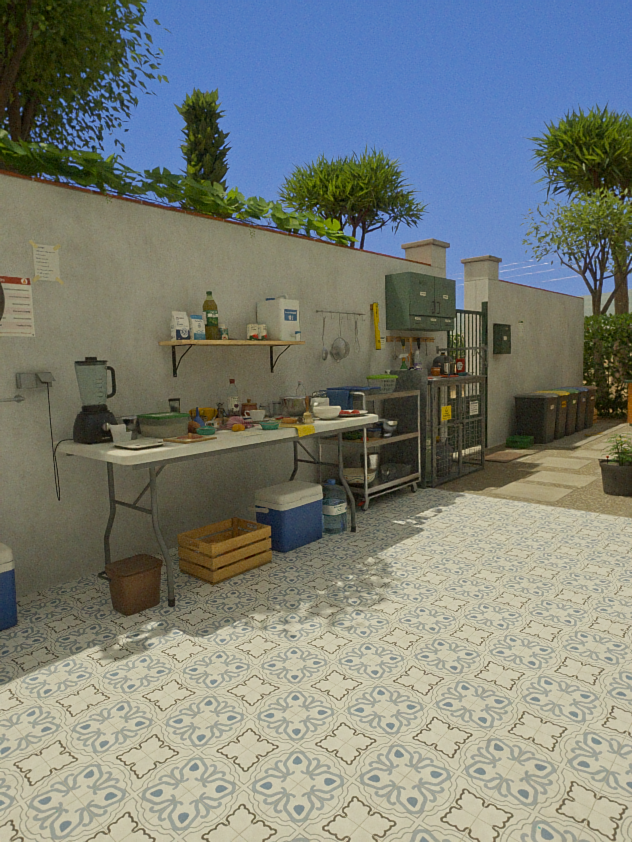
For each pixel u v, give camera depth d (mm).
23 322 2595
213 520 3501
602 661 1934
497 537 3293
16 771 1491
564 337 8424
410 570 2821
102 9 2760
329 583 2688
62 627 2315
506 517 3696
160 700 1788
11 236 2541
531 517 3678
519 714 1662
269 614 2376
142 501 3115
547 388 7967
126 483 3035
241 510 3674
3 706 1782
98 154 2762
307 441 4135
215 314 3229
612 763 1453
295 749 1542
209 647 2114
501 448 6492
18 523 2622
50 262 2672
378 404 4806
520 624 2219
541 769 1439
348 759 1497
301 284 4007
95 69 3468
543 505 3962
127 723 1678
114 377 2698
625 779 1397
